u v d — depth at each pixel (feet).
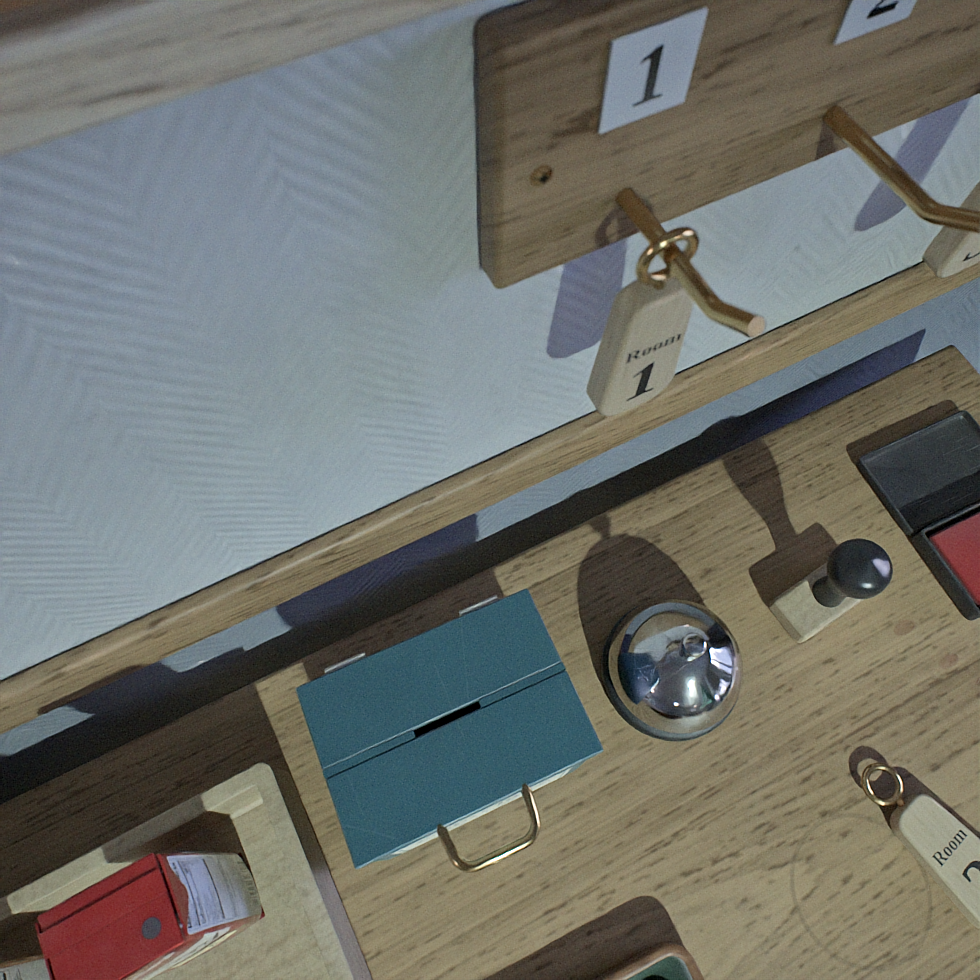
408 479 1.261
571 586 1.566
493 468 1.323
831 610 1.490
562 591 1.562
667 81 0.710
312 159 0.664
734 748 1.444
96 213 0.612
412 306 0.894
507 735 1.173
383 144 0.685
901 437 1.707
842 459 1.685
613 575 1.576
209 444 0.932
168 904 0.970
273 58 0.503
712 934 1.323
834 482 1.663
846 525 1.624
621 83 0.685
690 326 1.276
